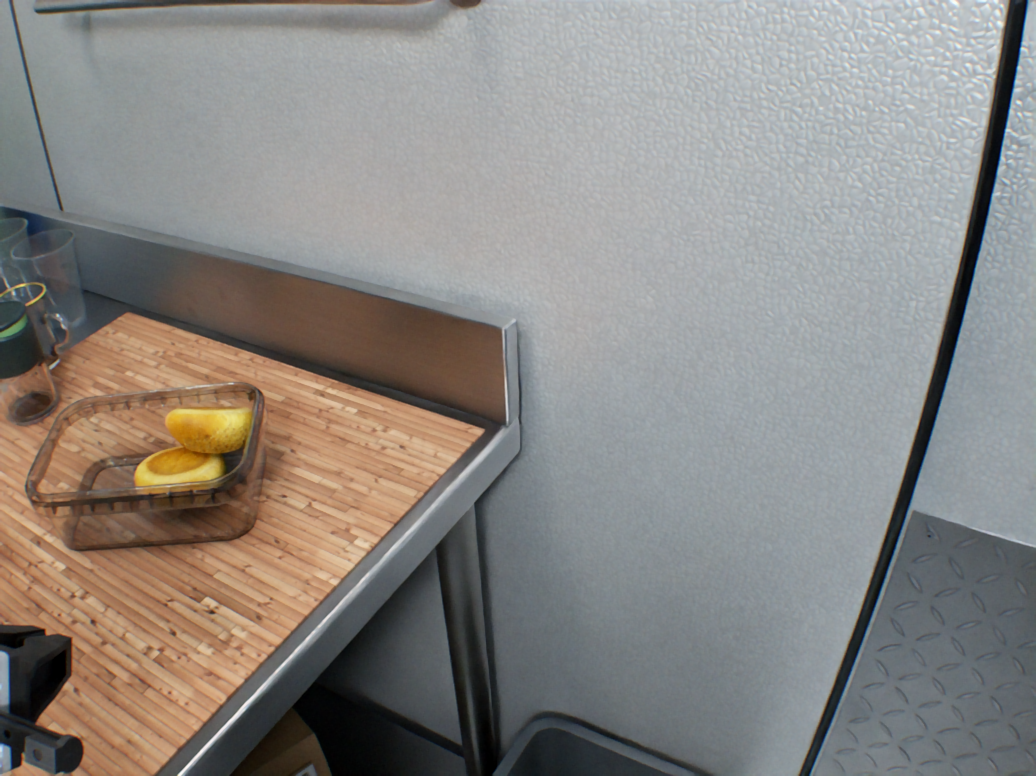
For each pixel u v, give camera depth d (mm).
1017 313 546
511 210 684
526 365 763
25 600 605
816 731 820
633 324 682
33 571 630
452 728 1201
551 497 835
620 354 704
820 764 894
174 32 764
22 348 754
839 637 740
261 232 849
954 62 457
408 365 792
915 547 688
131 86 836
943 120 479
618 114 592
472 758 1031
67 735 252
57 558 643
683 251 625
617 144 606
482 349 734
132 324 950
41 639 335
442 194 710
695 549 775
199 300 910
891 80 483
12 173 1052
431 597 1038
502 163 664
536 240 687
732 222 592
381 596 647
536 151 643
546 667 995
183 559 642
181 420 660
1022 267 528
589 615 902
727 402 675
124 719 520
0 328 731
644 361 695
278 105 748
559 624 937
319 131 740
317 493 702
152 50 792
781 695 819
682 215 610
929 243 524
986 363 577
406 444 751
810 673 782
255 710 539
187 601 606
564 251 679
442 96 658
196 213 887
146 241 907
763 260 595
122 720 519
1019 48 473
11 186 1070
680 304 650
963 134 476
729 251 606
